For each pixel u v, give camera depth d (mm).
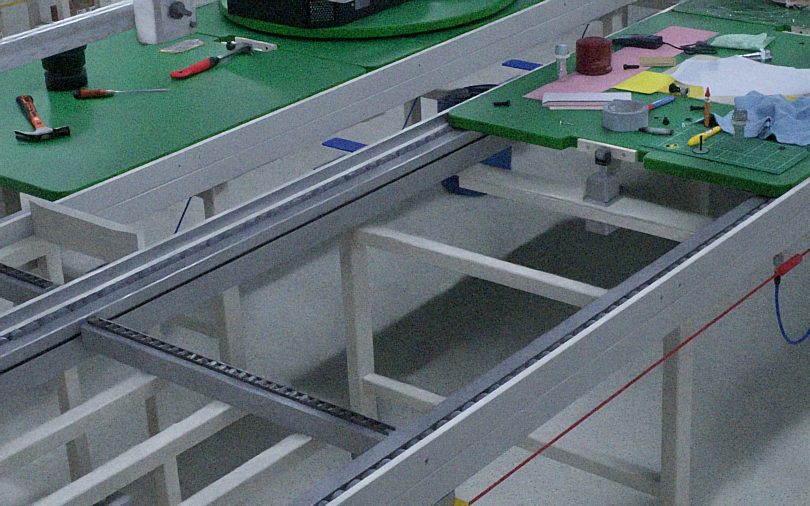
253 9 4818
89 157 3924
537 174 5863
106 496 2760
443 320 4813
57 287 3258
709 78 4236
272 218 3608
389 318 4843
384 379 3991
